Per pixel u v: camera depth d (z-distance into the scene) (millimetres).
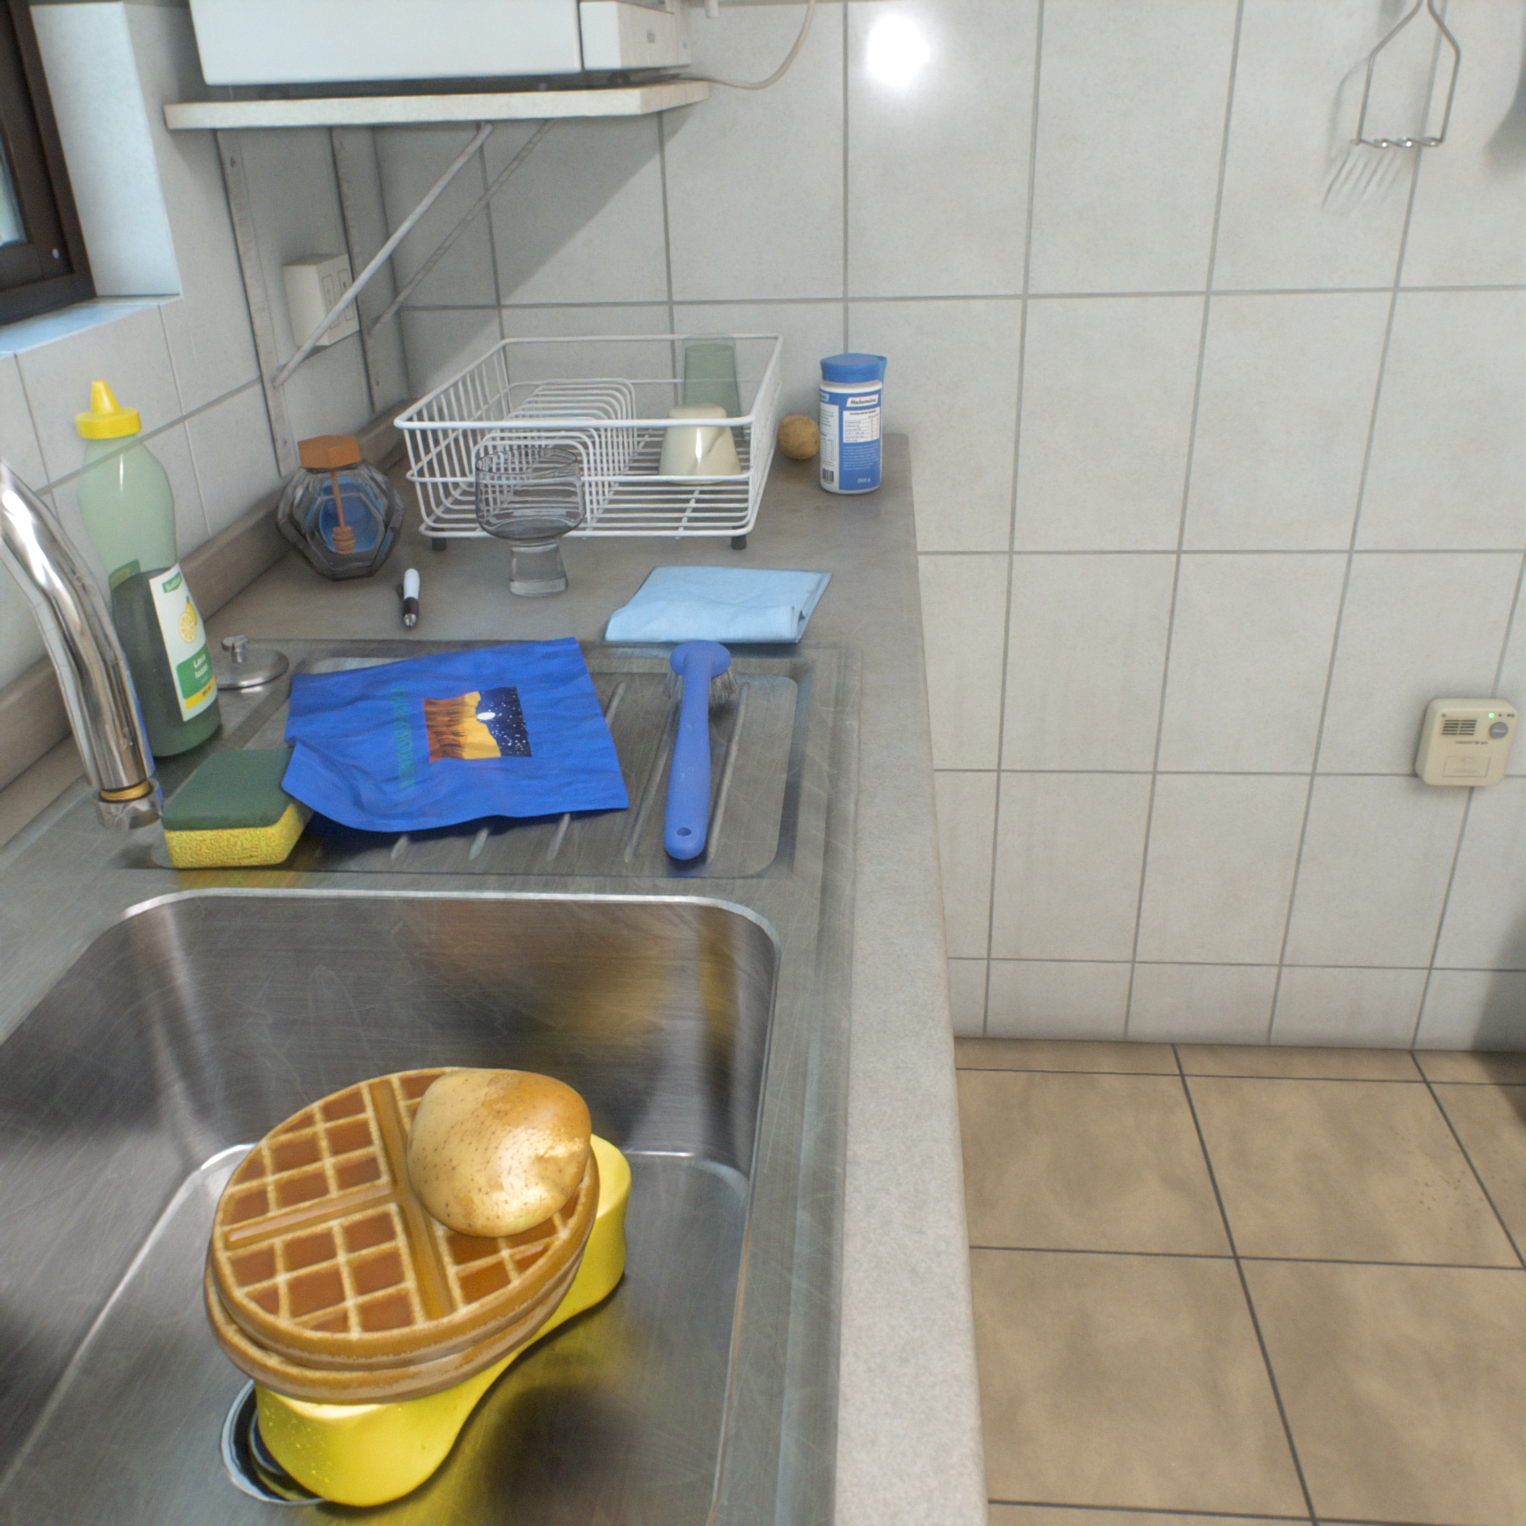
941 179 1516
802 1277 497
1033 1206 1734
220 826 758
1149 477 1644
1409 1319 1563
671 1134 787
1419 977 1927
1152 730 1791
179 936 754
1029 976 1978
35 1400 649
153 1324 696
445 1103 610
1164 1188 1755
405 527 1347
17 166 1031
